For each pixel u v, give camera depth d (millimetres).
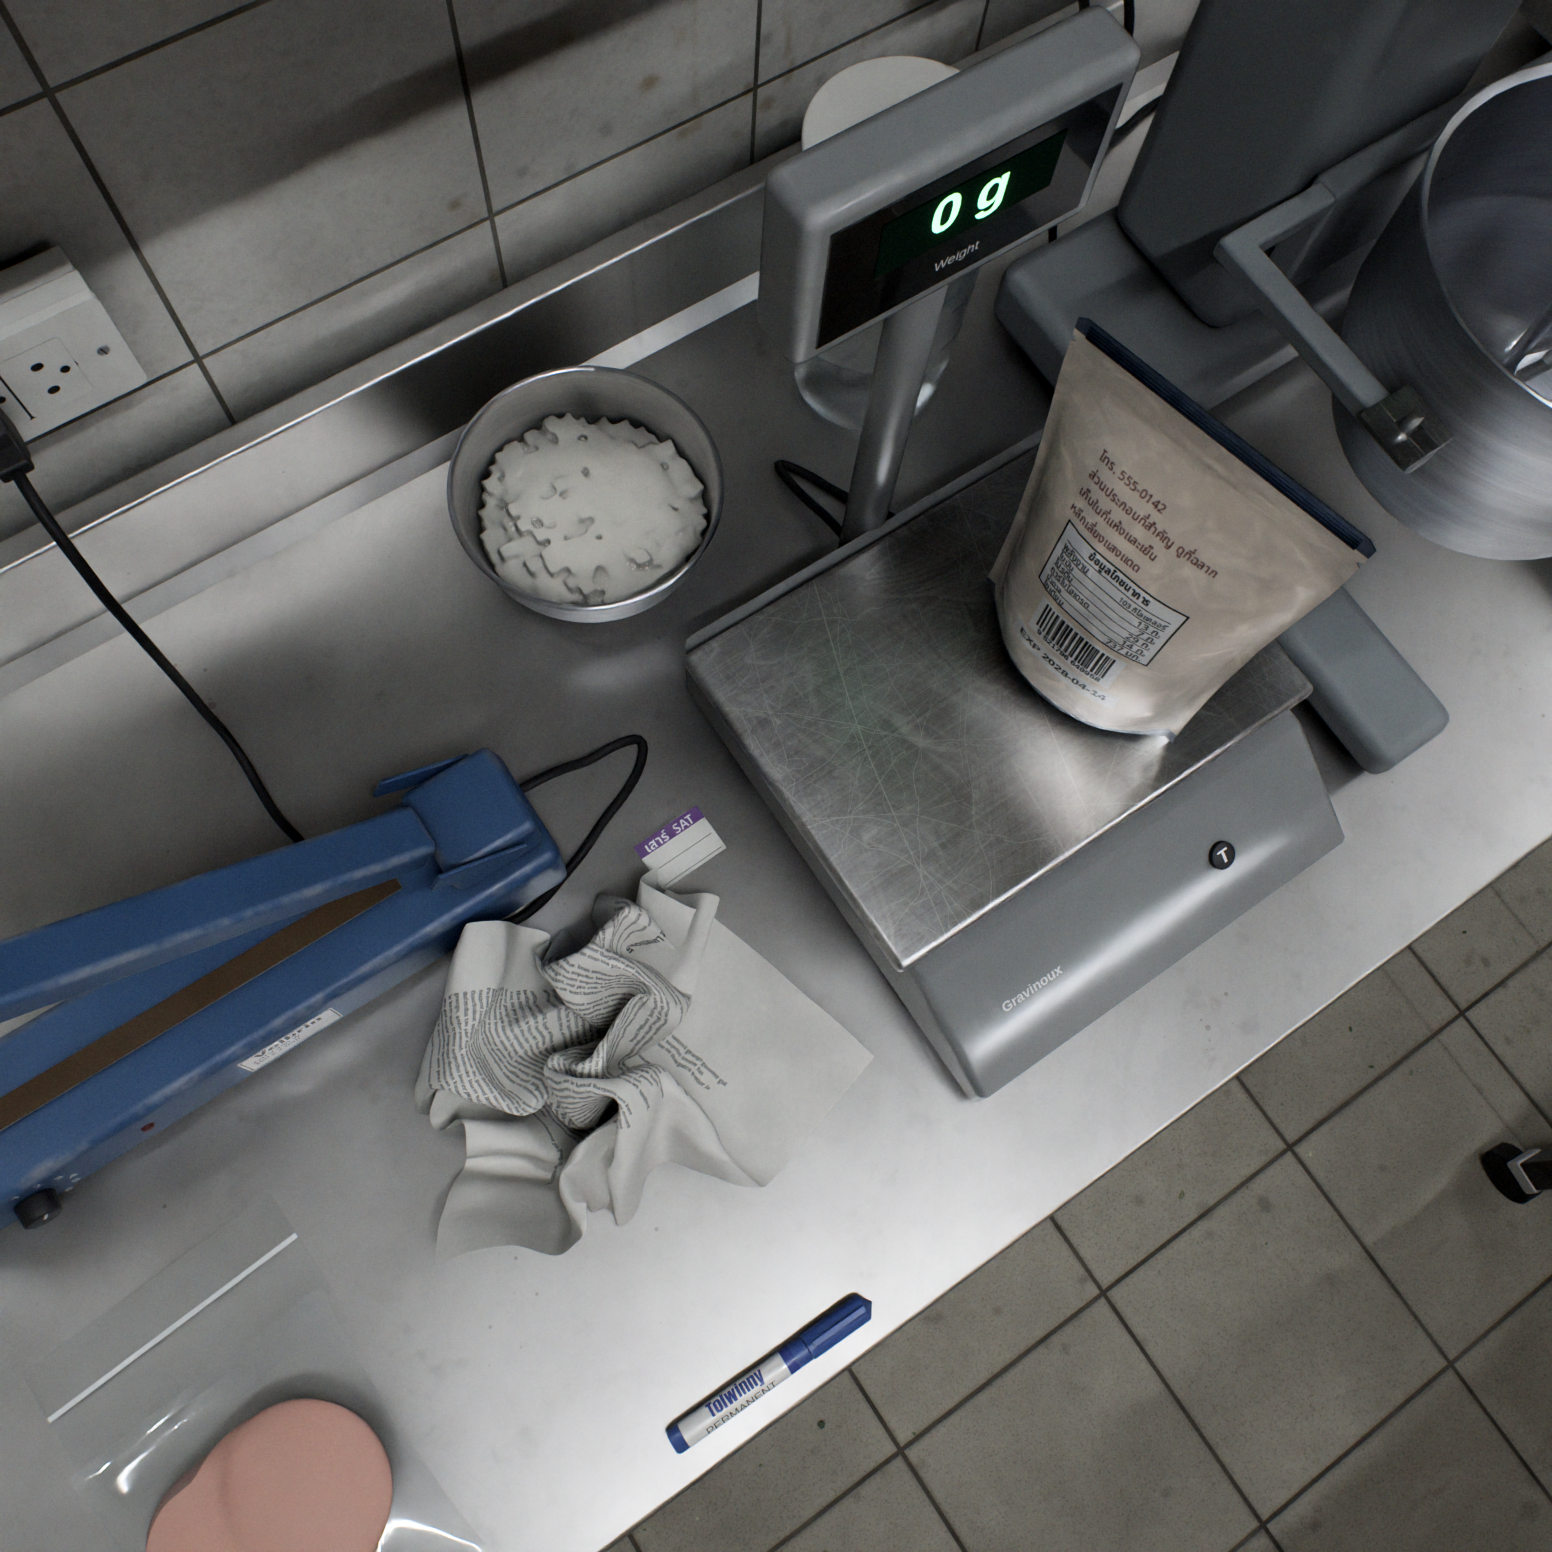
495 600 948
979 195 605
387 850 752
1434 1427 1621
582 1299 812
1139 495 661
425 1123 837
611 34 800
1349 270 995
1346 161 815
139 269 742
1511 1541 1588
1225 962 901
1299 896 918
